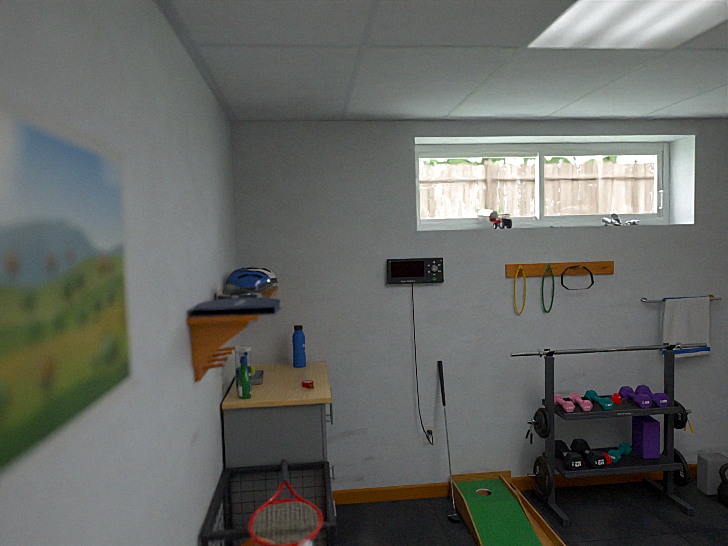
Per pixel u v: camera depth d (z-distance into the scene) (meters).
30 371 0.808
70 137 0.975
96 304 1.068
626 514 3.105
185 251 1.869
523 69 2.325
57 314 0.901
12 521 0.751
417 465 3.378
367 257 3.267
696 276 3.495
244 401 2.446
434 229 3.543
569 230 3.388
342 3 1.634
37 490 0.821
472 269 3.339
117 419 1.166
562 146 3.598
